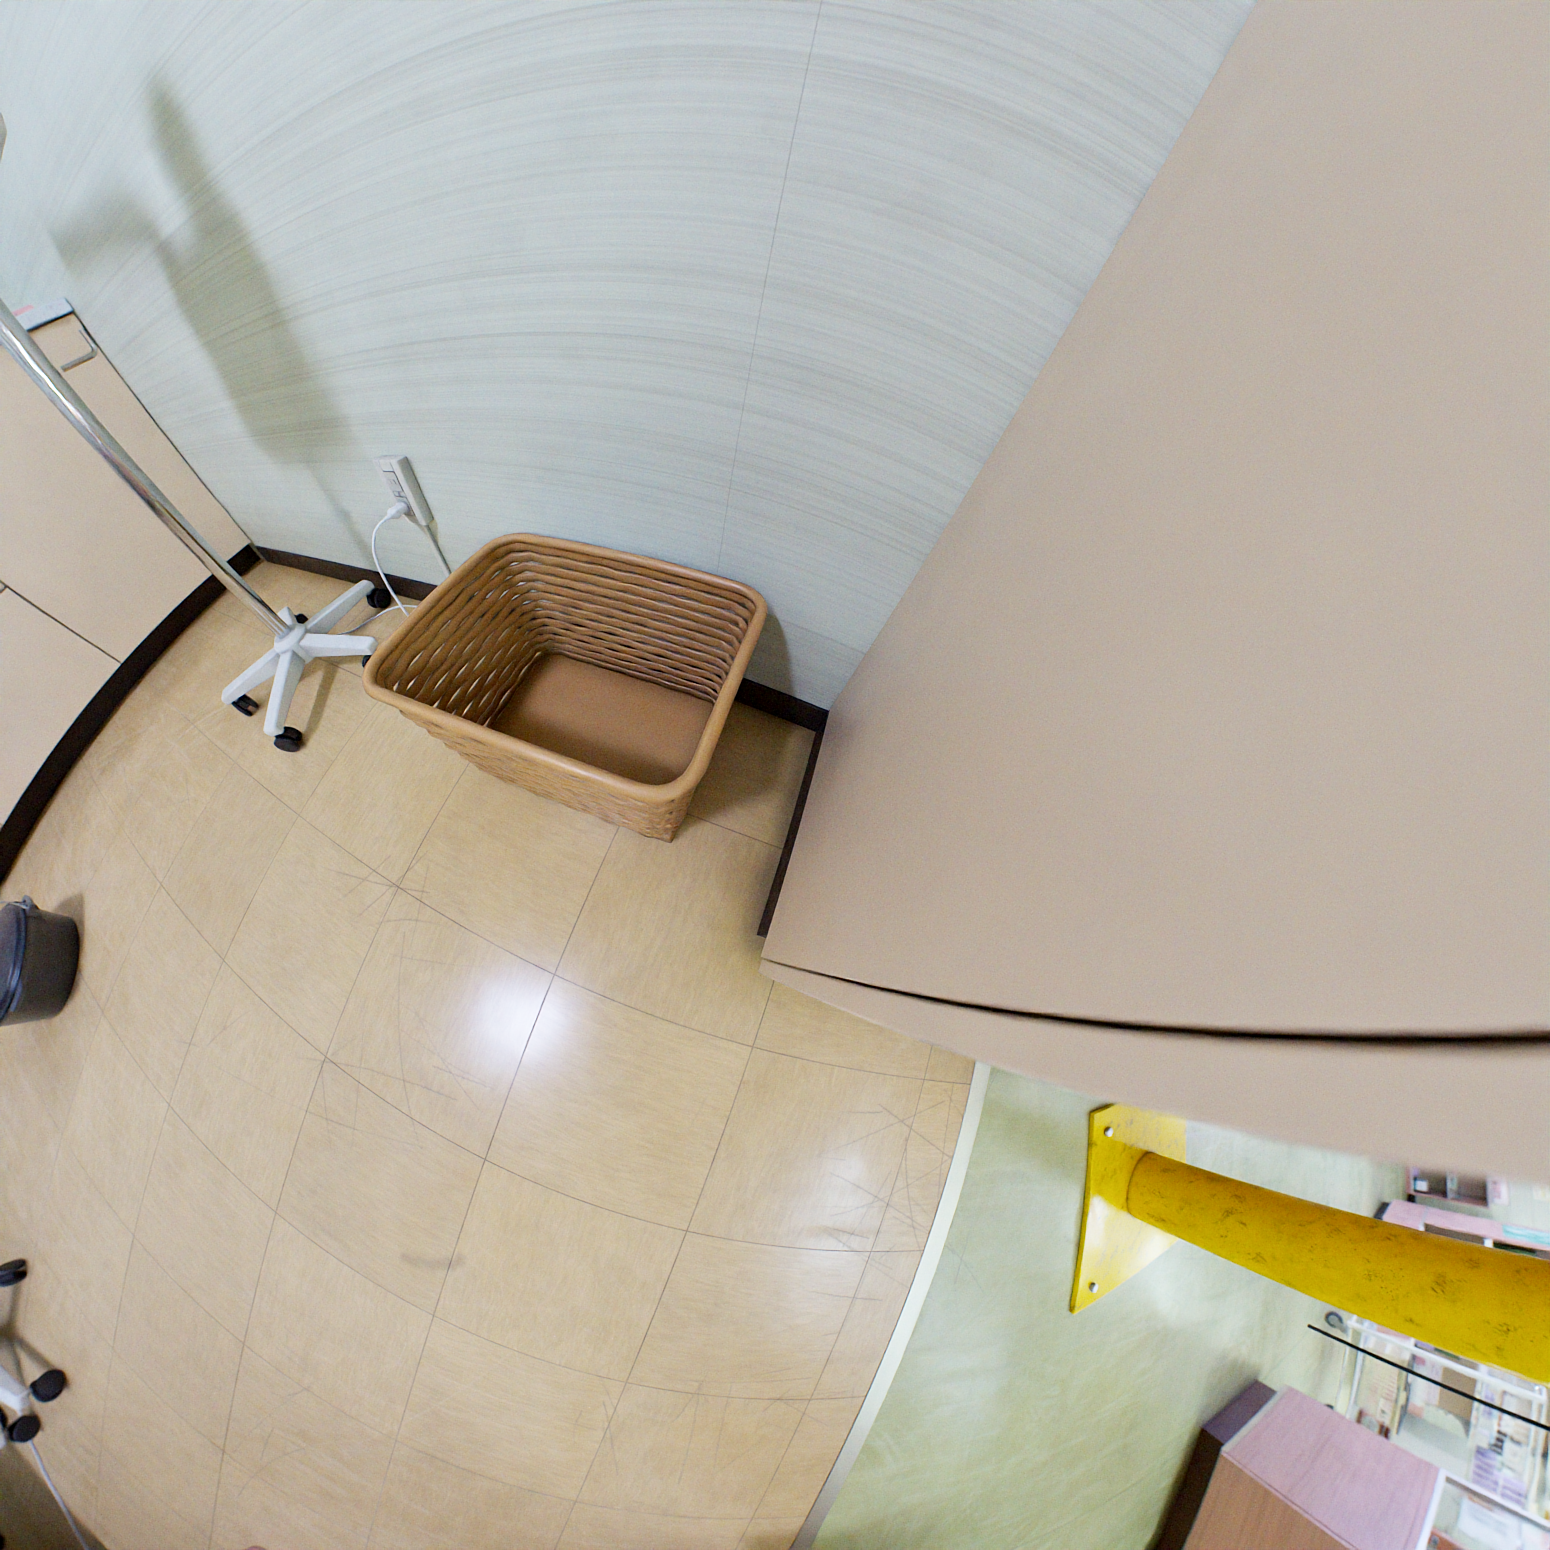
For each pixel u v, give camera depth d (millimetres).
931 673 248
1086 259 81
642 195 109
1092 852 84
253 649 519
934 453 244
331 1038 319
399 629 315
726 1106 407
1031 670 136
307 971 344
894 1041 476
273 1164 208
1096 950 71
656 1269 286
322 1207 208
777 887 504
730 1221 333
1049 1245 325
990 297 127
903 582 374
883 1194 369
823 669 544
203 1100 200
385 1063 330
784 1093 425
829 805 404
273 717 401
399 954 397
